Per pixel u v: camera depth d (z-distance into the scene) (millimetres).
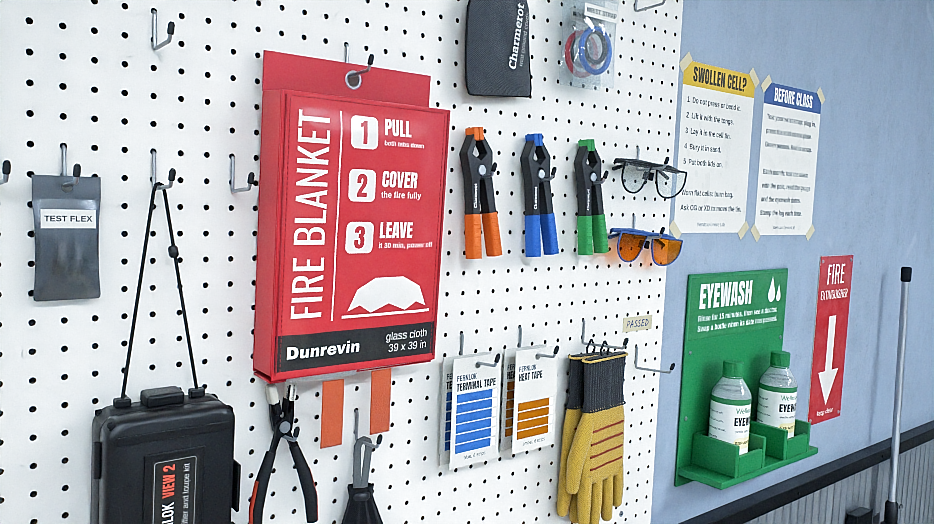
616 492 1145
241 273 796
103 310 714
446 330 976
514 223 1033
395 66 891
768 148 1457
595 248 1107
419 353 895
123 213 717
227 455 739
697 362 1363
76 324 701
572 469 1076
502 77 954
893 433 1826
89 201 687
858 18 1637
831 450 1746
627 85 1153
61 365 696
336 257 806
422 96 900
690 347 1345
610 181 1149
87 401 713
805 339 1620
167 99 733
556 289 1097
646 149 1196
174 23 731
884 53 1730
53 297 675
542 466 1112
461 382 954
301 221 776
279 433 813
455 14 939
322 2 826
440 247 893
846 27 1607
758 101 1421
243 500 821
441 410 964
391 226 844
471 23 922
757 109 1421
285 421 817
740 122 1389
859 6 1635
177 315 758
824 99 1575
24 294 672
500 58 942
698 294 1345
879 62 1718
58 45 671
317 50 827
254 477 827
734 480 1313
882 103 1747
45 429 692
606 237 1100
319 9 824
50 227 665
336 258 806
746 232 1436
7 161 613
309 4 816
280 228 763
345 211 804
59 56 690
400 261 859
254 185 817
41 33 662
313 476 873
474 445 976
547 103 1051
